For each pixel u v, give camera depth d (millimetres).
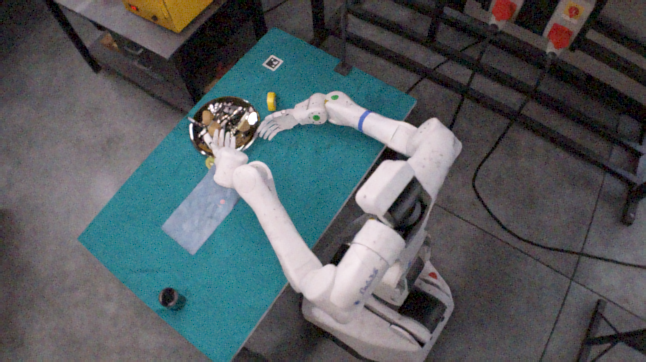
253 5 2074
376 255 857
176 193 1512
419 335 1529
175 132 1628
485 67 2523
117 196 1509
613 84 2065
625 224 2162
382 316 1652
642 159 2292
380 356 1725
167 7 1543
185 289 1357
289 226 1129
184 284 1365
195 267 1391
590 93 2487
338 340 1807
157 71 1970
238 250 1417
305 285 1026
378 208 839
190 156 1579
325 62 1770
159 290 1355
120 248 1420
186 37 1688
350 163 1557
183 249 1419
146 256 1407
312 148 1587
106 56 2530
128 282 1366
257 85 1721
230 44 2536
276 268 1389
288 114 1522
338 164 1556
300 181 1527
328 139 1603
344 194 1503
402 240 886
